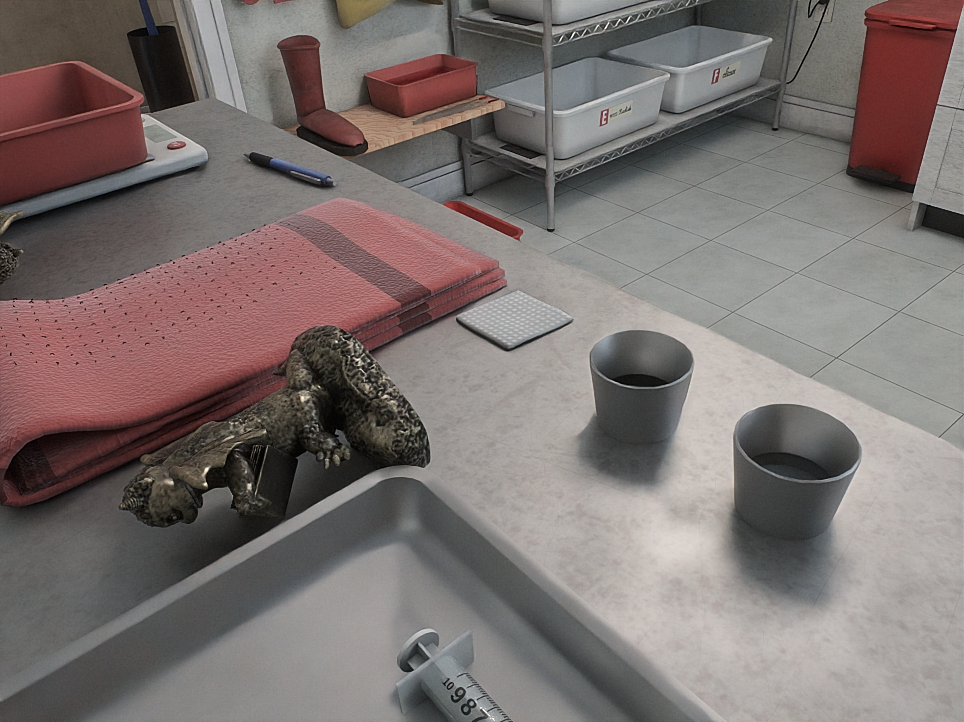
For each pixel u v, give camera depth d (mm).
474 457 415
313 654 319
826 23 2989
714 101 2998
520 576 317
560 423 434
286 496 375
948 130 2246
